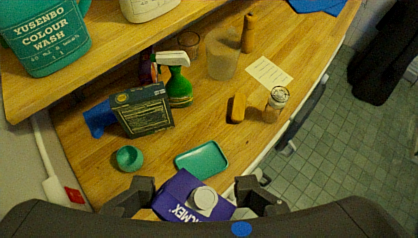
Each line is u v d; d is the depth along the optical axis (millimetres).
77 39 340
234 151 534
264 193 108
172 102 623
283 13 1026
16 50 272
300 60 783
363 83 1466
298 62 776
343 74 1767
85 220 74
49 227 64
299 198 1028
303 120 853
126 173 485
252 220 81
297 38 881
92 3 506
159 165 506
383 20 1443
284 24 958
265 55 814
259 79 725
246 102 657
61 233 63
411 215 727
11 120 260
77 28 335
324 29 921
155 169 497
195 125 601
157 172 491
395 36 1215
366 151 1183
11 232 53
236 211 1012
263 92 683
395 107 1411
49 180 284
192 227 78
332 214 74
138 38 401
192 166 500
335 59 1919
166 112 533
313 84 708
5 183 186
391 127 1281
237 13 1033
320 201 988
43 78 322
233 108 607
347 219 68
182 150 541
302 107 753
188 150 527
